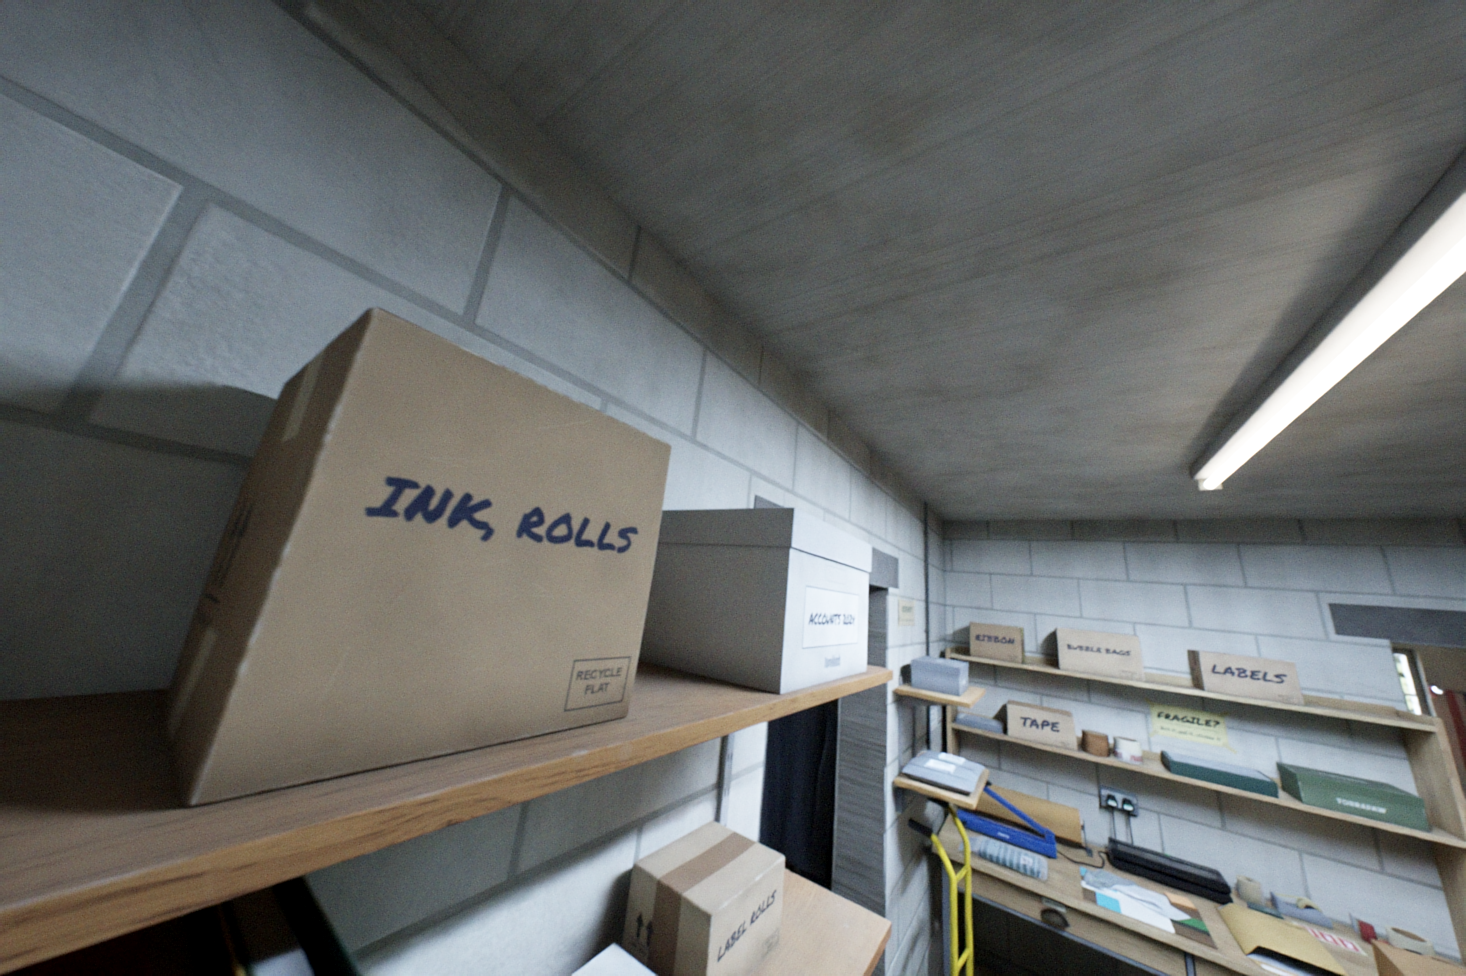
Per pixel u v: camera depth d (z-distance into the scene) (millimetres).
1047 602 2652
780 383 1242
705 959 578
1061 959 2226
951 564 3003
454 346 294
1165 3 462
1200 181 637
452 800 237
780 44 531
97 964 199
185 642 335
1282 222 685
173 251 369
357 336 257
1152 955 1661
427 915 482
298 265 432
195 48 386
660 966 610
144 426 350
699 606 652
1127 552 2511
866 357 1175
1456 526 1927
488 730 293
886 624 1910
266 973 245
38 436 313
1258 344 965
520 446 326
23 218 314
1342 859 1859
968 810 2507
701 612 647
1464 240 609
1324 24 465
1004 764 2558
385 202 495
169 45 374
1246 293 829
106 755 232
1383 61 489
